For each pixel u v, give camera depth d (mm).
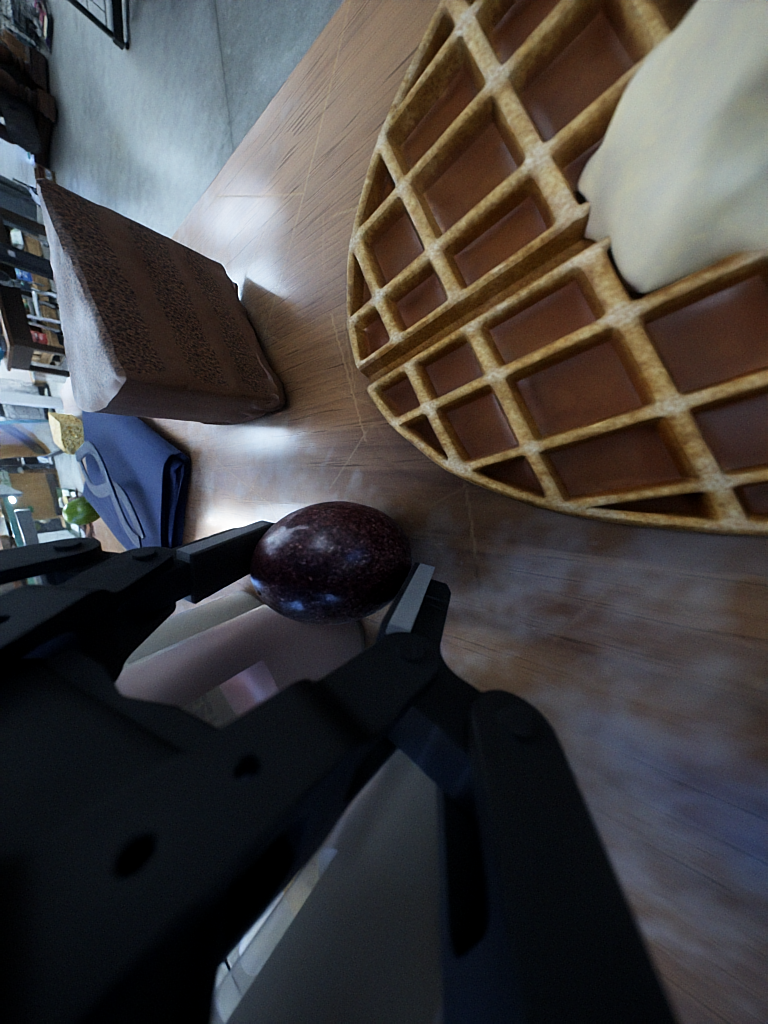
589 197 56
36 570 65
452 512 104
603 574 80
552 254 65
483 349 73
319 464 141
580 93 58
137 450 250
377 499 123
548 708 96
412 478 111
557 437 66
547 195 60
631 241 52
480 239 73
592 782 92
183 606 309
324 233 115
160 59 1620
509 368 70
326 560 78
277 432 156
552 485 69
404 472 113
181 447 236
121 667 64
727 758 72
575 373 67
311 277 123
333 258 115
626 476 65
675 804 80
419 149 78
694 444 54
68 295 104
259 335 151
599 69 56
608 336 60
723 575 66
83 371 114
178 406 122
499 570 97
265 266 139
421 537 114
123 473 314
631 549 76
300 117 112
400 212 82
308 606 79
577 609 86
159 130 1755
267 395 131
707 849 77
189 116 1558
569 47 57
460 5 63
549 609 90
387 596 88
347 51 96
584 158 59
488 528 97
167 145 1733
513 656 100
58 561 67
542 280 63
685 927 84
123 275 106
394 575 87
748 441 54
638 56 52
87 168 2537
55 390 5405
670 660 75
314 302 124
